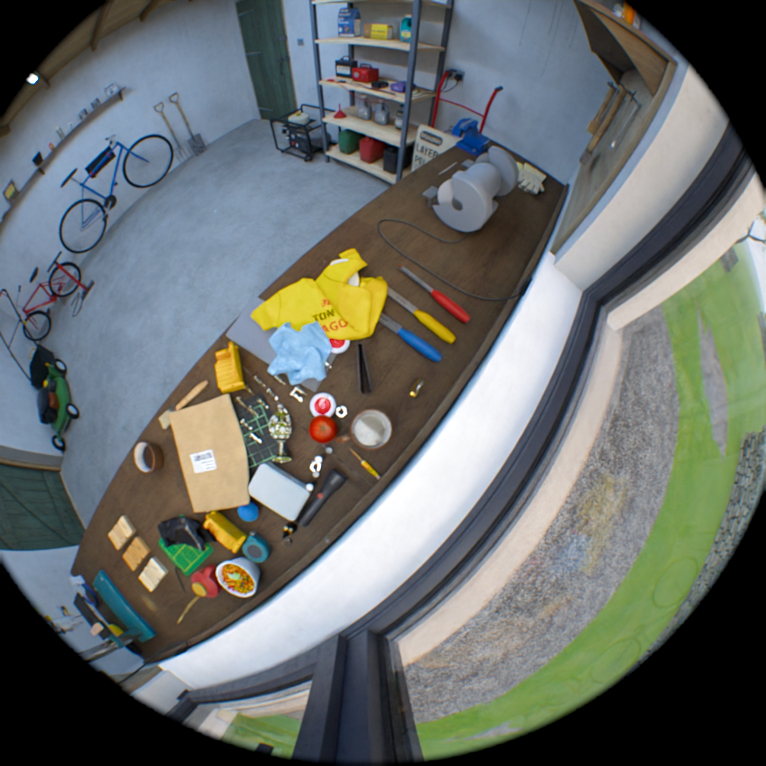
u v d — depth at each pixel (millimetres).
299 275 742
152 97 1416
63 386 1340
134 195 2198
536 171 954
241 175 2242
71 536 728
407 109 1297
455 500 370
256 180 2193
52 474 996
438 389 633
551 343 463
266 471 521
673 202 183
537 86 853
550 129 1052
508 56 784
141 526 468
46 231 1245
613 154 314
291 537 506
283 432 555
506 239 804
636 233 298
